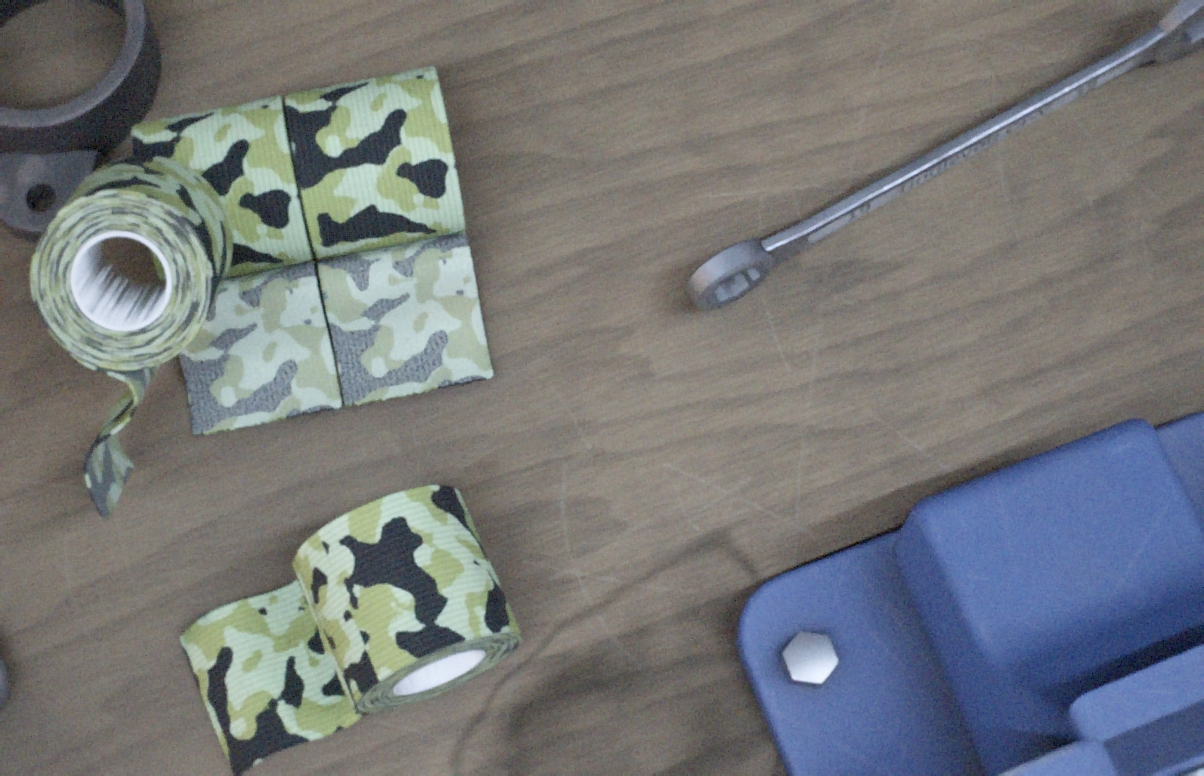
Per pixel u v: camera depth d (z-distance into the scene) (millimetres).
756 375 748
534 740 706
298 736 692
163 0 794
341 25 791
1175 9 751
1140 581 647
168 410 742
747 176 772
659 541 728
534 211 767
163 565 724
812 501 733
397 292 736
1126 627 632
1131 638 624
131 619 718
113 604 720
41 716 707
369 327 744
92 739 705
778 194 770
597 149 775
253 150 713
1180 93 784
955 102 782
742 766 704
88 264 686
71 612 719
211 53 787
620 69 785
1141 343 752
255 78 784
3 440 738
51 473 735
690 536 729
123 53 749
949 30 792
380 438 739
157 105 780
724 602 722
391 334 747
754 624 705
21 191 756
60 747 704
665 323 754
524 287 758
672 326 753
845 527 730
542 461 737
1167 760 569
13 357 748
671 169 773
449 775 702
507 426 741
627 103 781
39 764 702
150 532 728
